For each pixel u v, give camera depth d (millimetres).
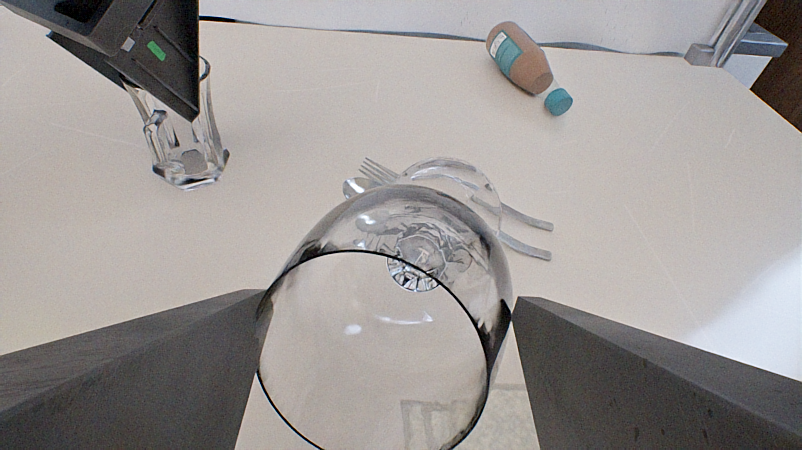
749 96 682
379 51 648
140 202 389
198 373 80
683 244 429
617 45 746
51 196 383
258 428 271
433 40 696
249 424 272
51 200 380
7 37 560
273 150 461
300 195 418
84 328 303
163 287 332
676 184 498
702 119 613
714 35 731
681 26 742
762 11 1237
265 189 418
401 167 464
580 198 461
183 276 341
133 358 59
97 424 52
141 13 266
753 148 573
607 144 540
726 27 716
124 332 70
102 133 449
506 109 572
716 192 496
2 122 444
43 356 56
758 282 405
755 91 1254
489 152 501
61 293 319
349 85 570
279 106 519
